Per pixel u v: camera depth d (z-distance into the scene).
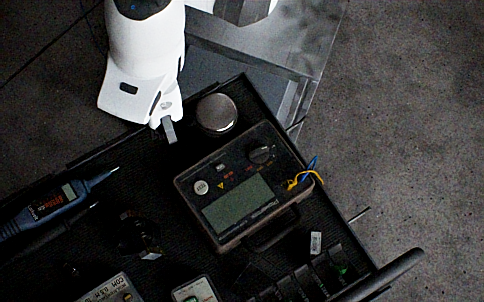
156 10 0.844
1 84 2.478
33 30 2.544
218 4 0.915
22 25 2.547
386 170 2.477
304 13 1.766
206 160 1.480
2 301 1.437
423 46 2.626
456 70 2.606
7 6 2.565
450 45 2.634
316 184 1.547
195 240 1.497
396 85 2.573
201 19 1.744
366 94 2.555
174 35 0.895
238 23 0.930
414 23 2.651
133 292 1.426
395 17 2.653
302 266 1.186
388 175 2.473
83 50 2.535
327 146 2.489
